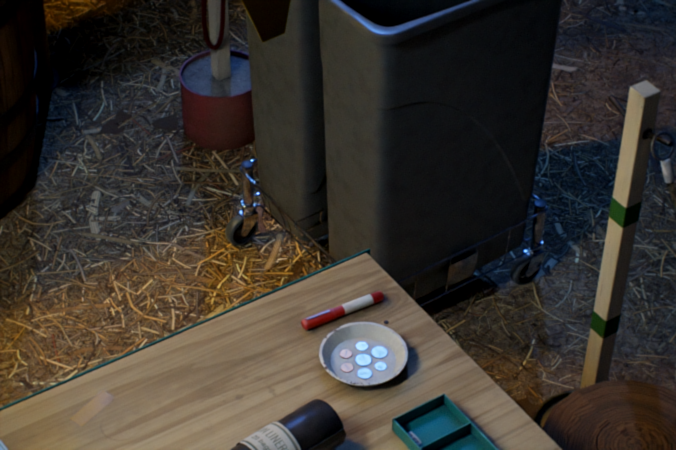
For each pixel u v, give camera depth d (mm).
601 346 2770
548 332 3401
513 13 2919
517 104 3100
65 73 4124
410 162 3015
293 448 2017
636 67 4179
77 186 3764
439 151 3045
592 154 3884
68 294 3474
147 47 4219
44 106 4011
